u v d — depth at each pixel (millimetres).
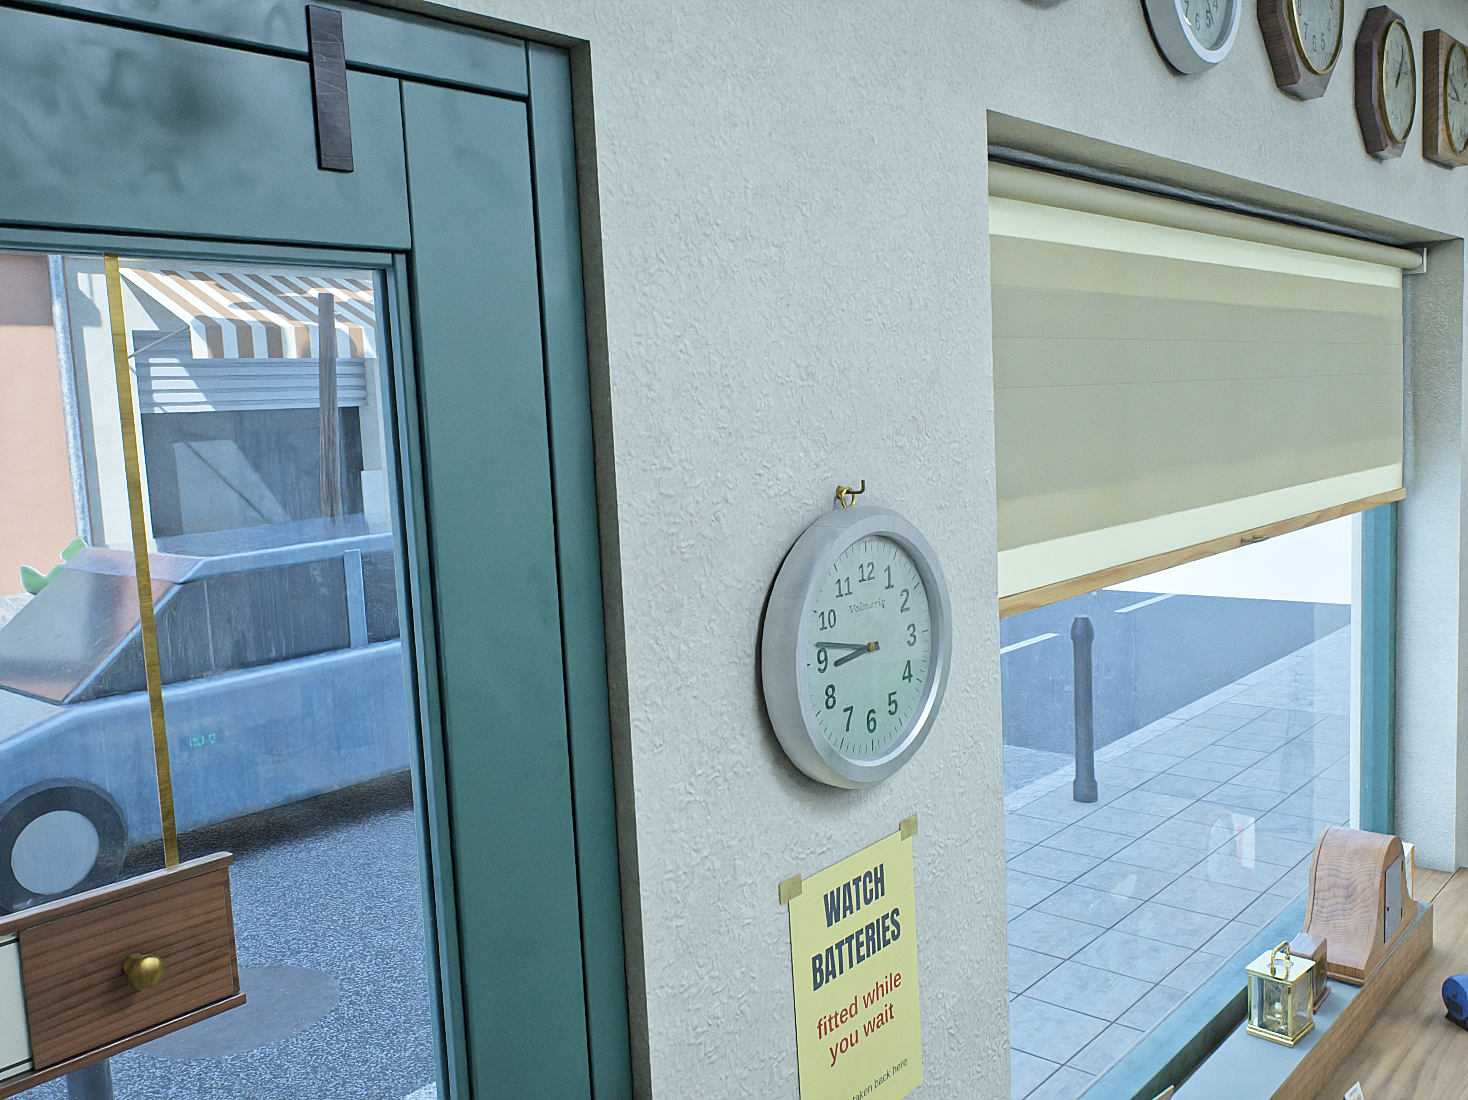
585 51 1014
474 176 959
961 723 1461
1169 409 2141
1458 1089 2264
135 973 781
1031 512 1807
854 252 1276
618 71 1032
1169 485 2153
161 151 786
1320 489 2731
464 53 948
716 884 1159
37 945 759
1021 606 1780
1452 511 3157
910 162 1342
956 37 1397
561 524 1035
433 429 940
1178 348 2162
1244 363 2385
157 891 811
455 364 953
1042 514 1831
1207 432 2264
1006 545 1759
